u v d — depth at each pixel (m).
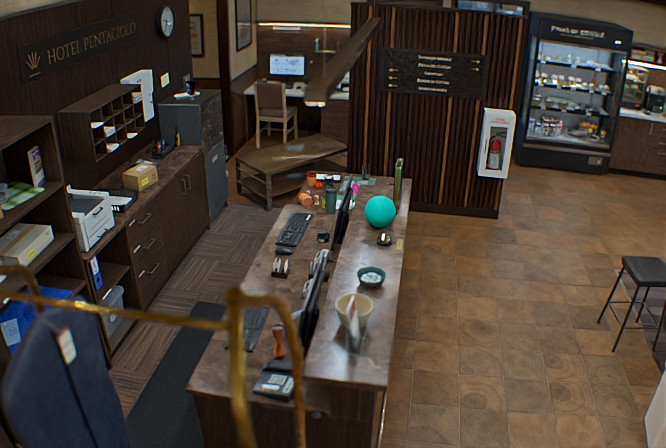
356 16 4.919
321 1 7.083
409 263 4.889
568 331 4.049
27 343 1.391
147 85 4.367
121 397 3.339
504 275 4.742
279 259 3.209
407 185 4.424
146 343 3.828
